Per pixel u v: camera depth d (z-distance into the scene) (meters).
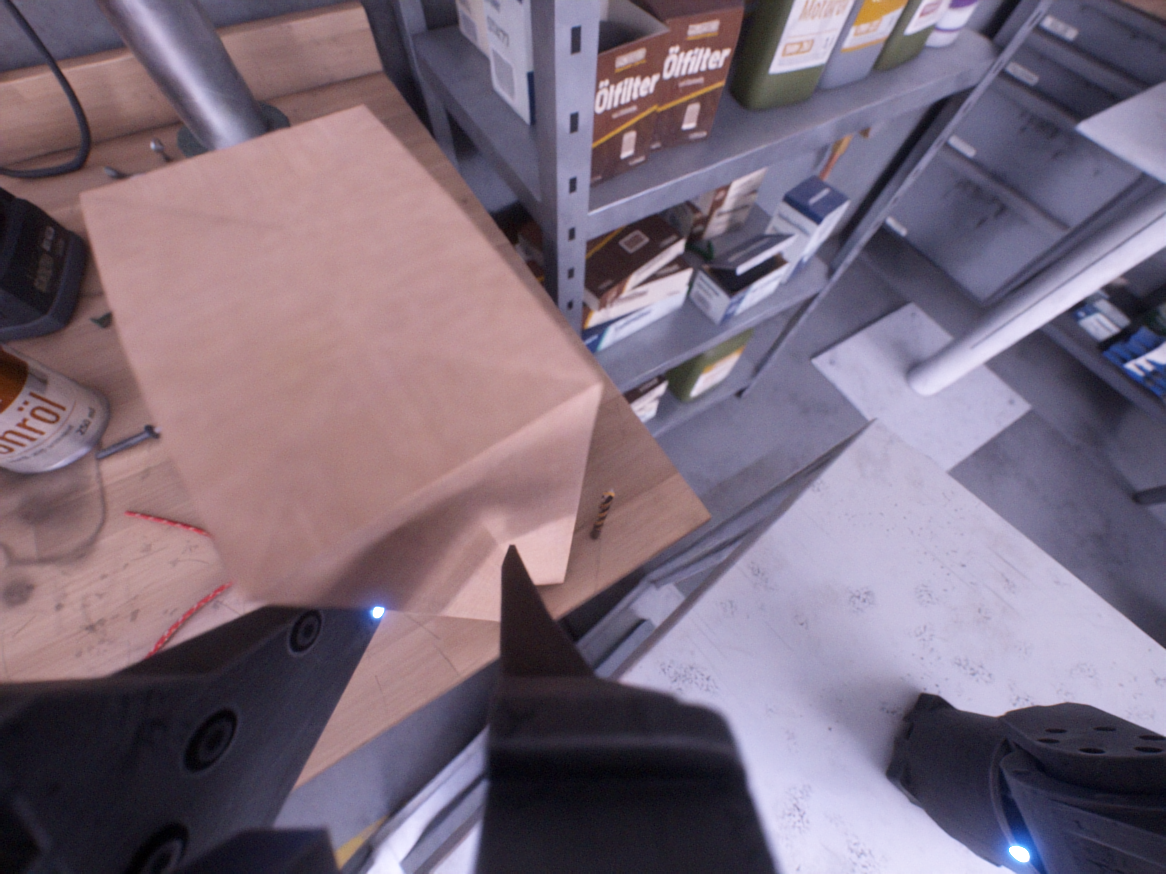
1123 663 0.252
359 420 0.055
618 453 0.332
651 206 0.451
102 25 0.419
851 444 0.304
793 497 0.298
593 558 0.298
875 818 0.216
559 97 0.306
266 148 0.076
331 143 0.077
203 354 0.057
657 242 0.748
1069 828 0.130
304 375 0.057
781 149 0.490
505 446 0.057
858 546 0.274
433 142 0.479
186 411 0.054
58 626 0.267
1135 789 0.128
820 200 0.806
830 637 0.251
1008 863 0.176
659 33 0.347
